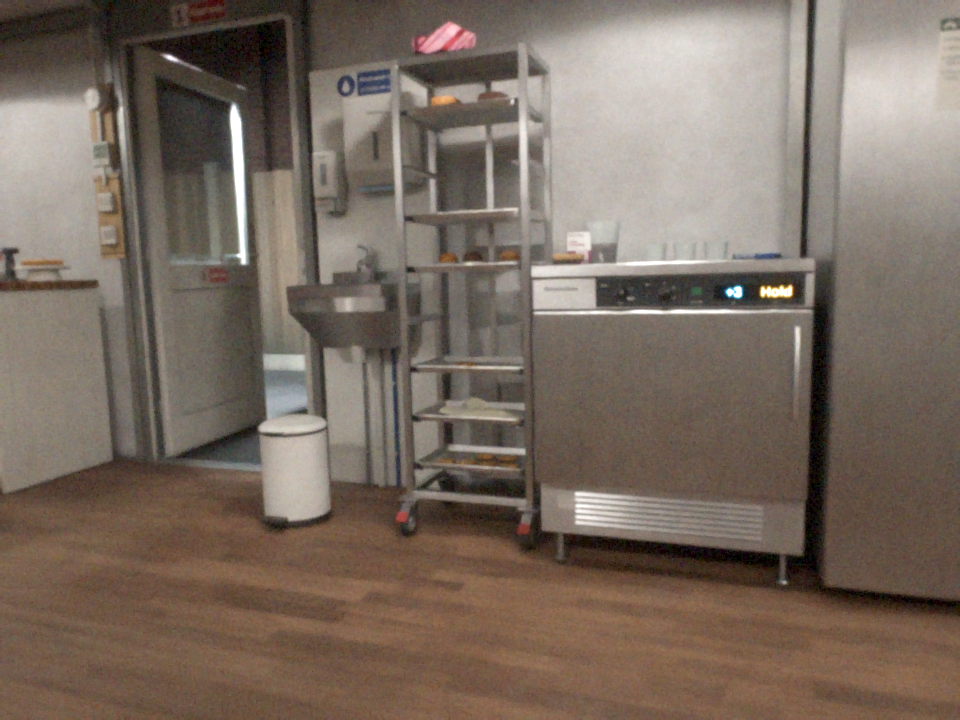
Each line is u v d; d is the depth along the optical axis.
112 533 2.643
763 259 1.897
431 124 2.532
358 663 1.714
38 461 3.316
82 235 3.700
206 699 1.584
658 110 2.704
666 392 2.032
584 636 1.811
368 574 2.220
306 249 3.210
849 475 1.901
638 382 2.055
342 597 2.067
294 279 6.951
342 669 1.689
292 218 6.876
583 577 2.157
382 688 1.608
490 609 1.969
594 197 2.821
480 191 2.968
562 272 2.076
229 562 2.344
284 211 6.897
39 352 3.311
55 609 2.040
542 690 1.583
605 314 2.062
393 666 1.696
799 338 1.845
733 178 2.641
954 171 1.739
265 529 2.641
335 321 2.770
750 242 2.649
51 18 3.547
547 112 2.517
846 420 1.887
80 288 3.513
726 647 1.741
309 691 1.604
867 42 1.766
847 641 1.753
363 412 3.143
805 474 1.937
